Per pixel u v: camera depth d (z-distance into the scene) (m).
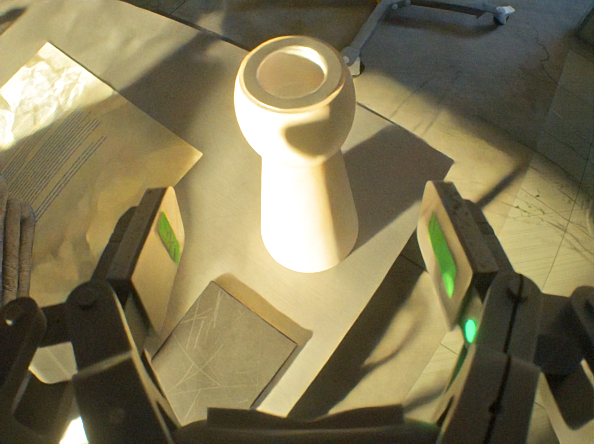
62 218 0.279
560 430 0.065
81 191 0.287
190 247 0.264
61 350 0.068
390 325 1.086
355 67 1.363
